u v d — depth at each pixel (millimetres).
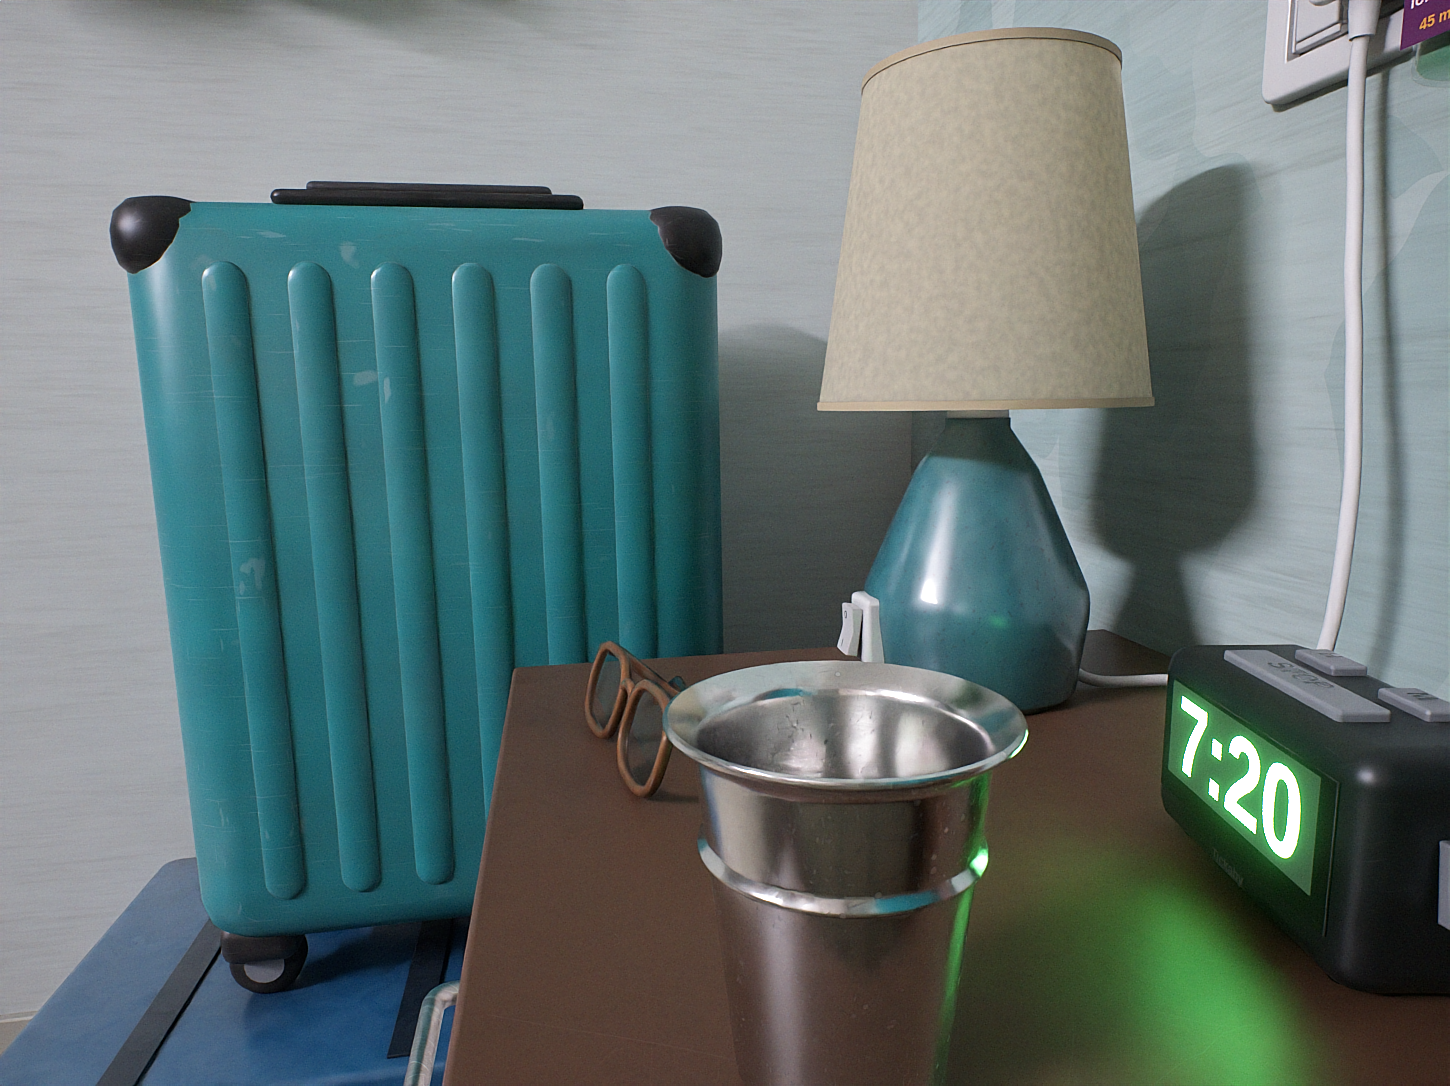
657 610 623
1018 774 371
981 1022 225
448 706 608
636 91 825
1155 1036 219
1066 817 333
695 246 590
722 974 245
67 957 856
